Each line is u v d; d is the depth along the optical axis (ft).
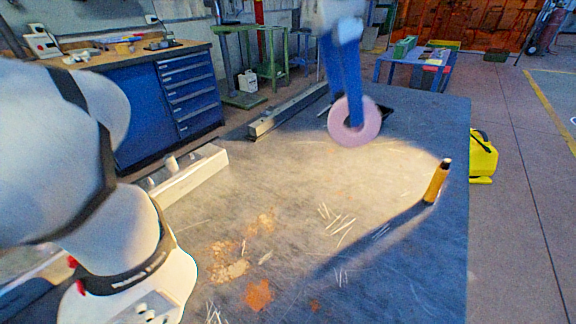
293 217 1.913
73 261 1.150
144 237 1.093
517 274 4.042
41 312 1.359
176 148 7.476
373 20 24.584
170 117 6.770
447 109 3.624
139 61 5.554
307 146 2.798
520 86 11.932
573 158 6.794
